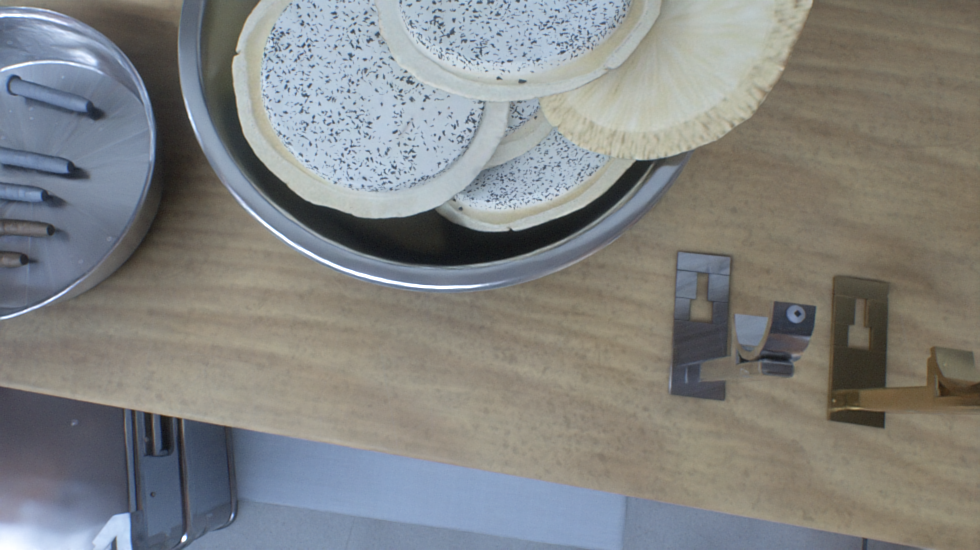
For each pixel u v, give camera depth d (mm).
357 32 242
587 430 302
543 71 215
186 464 967
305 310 314
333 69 240
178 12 346
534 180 261
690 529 1125
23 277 305
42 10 300
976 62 340
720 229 322
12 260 298
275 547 1120
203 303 315
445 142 248
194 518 963
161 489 898
